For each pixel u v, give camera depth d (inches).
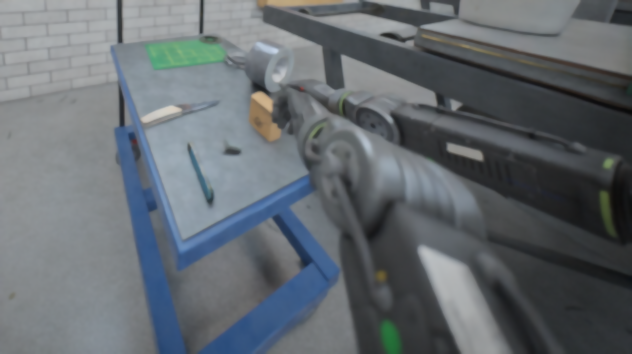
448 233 4.89
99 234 32.52
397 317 4.29
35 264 29.10
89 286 27.47
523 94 22.63
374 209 5.39
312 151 8.44
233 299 27.08
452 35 26.98
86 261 29.64
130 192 31.04
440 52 27.90
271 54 25.31
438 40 27.56
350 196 5.93
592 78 19.34
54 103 59.06
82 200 36.77
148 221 27.82
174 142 18.79
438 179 5.86
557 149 9.49
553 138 9.70
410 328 4.06
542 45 24.53
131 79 27.62
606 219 7.98
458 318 3.76
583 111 19.94
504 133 10.80
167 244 31.83
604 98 19.13
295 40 102.84
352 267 5.49
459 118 12.32
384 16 64.79
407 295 4.31
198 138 19.34
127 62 31.74
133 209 29.02
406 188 5.57
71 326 24.50
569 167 8.72
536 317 3.81
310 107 11.34
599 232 8.32
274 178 16.20
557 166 8.92
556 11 27.64
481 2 31.65
